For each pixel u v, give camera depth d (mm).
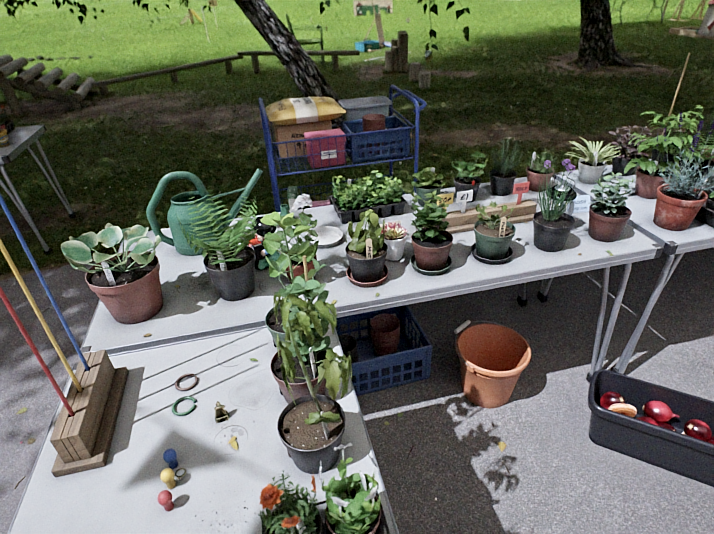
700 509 1495
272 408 1040
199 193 1614
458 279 1431
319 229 1716
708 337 2155
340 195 1760
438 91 6515
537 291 2509
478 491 1578
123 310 1273
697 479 1566
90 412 956
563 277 2608
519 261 1502
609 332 1773
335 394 804
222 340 1240
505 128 4955
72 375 956
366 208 1751
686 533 1435
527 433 1762
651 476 1596
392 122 2784
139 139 5194
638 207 1784
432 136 4833
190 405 1057
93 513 853
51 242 3223
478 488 1587
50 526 836
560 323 2282
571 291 2496
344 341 1986
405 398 1929
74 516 850
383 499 852
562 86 6447
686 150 1855
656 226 1655
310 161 2560
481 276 1440
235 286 1347
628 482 1581
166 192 3883
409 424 1820
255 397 1069
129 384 1120
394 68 7769
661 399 1672
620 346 2130
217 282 1341
